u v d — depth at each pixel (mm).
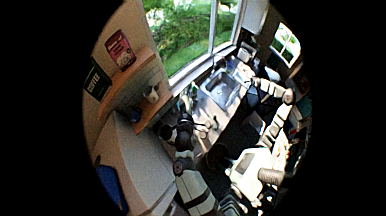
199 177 160
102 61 139
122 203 87
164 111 827
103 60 142
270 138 312
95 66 87
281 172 121
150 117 432
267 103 1145
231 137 1584
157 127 798
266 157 267
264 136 354
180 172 154
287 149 638
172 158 675
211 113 850
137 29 210
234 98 913
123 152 224
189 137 216
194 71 912
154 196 205
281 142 771
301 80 945
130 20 150
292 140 681
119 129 278
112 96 169
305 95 870
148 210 133
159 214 140
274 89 274
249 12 582
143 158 345
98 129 223
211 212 85
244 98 1959
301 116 1232
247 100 1706
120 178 159
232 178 353
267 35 1446
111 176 119
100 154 175
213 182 1231
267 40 1571
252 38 986
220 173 1300
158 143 708
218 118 825
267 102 1154
